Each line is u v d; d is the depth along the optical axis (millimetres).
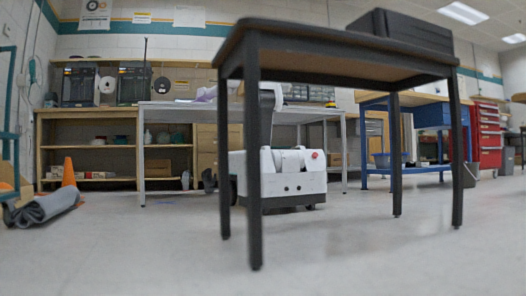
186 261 975
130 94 3661
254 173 888
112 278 780
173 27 4022
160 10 3968
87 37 3647
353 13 4963
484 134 3081
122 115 3228
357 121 4218
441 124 2871
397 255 944
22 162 2593
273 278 825
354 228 1390
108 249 1062
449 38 1181
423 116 3108
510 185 2446
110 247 1090
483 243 928
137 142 3271
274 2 4505
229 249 1124
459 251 891
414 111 3235
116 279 776
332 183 3942
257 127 896
